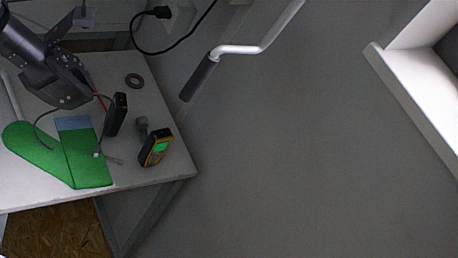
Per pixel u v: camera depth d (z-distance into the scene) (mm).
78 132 1177
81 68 949
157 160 1177
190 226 1352
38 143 1126
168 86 1361
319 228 937
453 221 712
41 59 886
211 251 1275
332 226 909
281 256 1041
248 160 1096
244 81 1075
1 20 858
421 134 736
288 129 975
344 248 891
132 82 1328
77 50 1941
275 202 1036
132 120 1253
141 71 1361
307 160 942
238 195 1145
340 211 888
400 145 768
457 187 700
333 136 880
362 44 805
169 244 1472
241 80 1083
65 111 1204
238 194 1144
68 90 926
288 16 723
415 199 758
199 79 769
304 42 912
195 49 1224
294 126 960
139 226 1469
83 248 1863
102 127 1212
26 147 1111
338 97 860
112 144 1192
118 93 1129
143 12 1181
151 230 1566
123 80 1321
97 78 1297
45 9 1274
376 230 827
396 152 776
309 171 941
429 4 707
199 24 1196
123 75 1332
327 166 901
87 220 1932
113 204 1815
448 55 801
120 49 1523
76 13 857
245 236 1141
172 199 1421
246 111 1081
